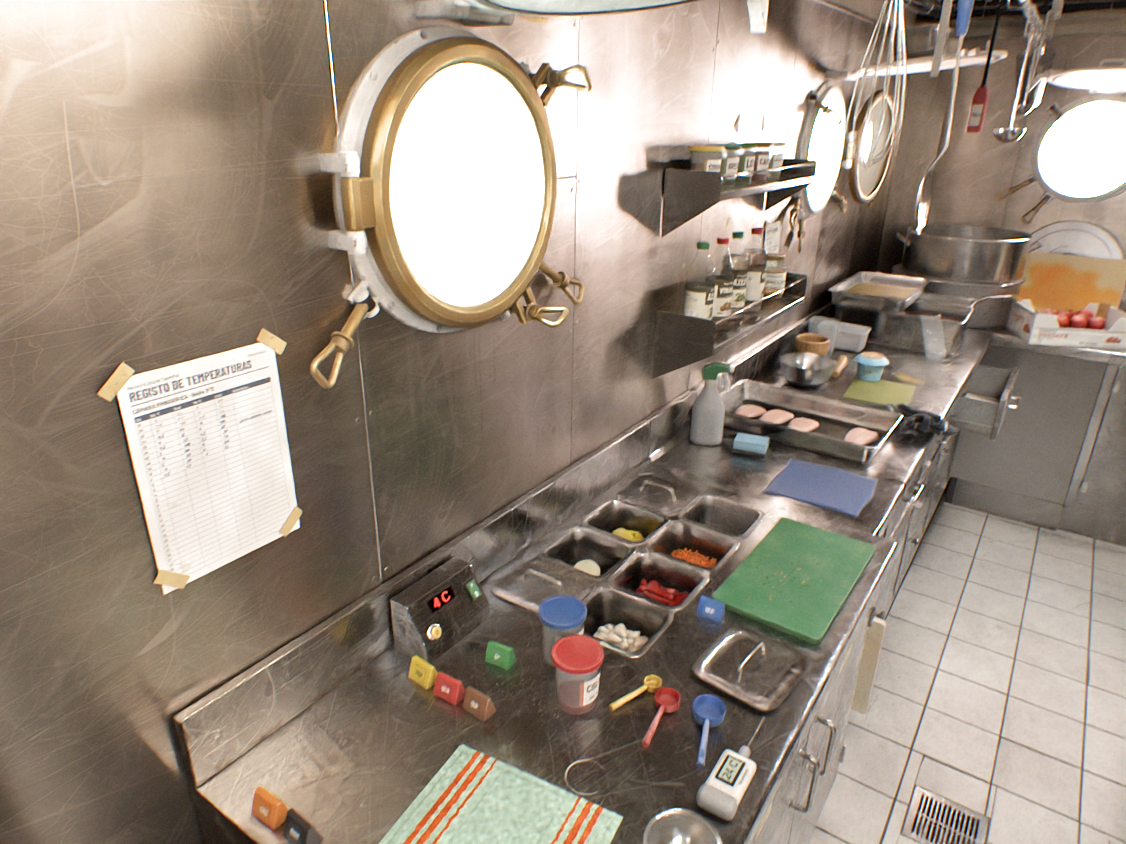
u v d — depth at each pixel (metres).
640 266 1.827
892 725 2.371
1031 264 3.644
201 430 0.954
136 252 0.843
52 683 0.878
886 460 2.103
